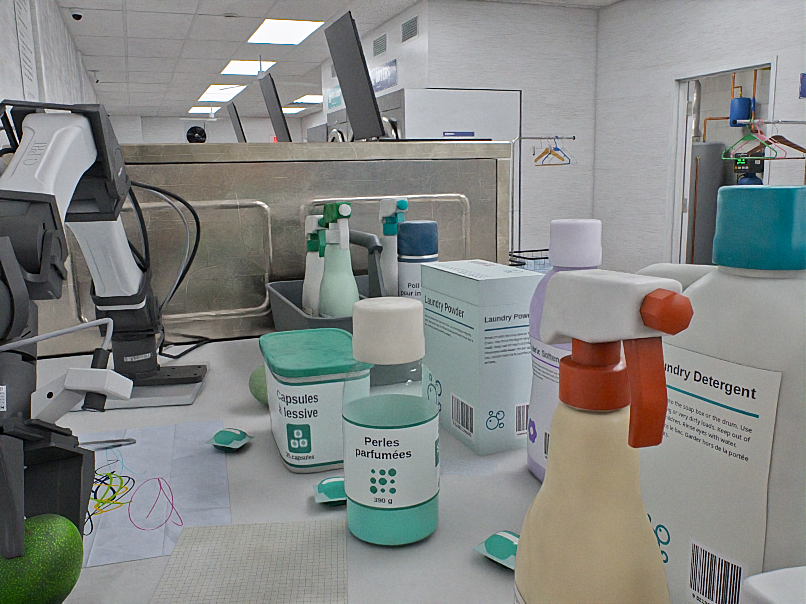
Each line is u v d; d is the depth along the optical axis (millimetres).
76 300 1274
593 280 301
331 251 1068
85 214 826
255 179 1354
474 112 6104
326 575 559
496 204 1546
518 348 786
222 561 581
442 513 658
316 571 565
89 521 654
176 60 8616
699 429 451
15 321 526
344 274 1071
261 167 1354
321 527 635
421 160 1467
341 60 1535
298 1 5838
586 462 314
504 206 1551
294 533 625
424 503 597
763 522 420
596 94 6486
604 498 314
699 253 7807
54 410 532
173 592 538
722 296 442
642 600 304
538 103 6305
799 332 406
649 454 494
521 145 6315
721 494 439
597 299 298
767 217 424
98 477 751
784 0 4562
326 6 6035
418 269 1079
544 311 348
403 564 573
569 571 314
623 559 308
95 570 573
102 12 6045
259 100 13382
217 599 528
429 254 1080
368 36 7230
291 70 9664
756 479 418
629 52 6013
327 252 1073
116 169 807
